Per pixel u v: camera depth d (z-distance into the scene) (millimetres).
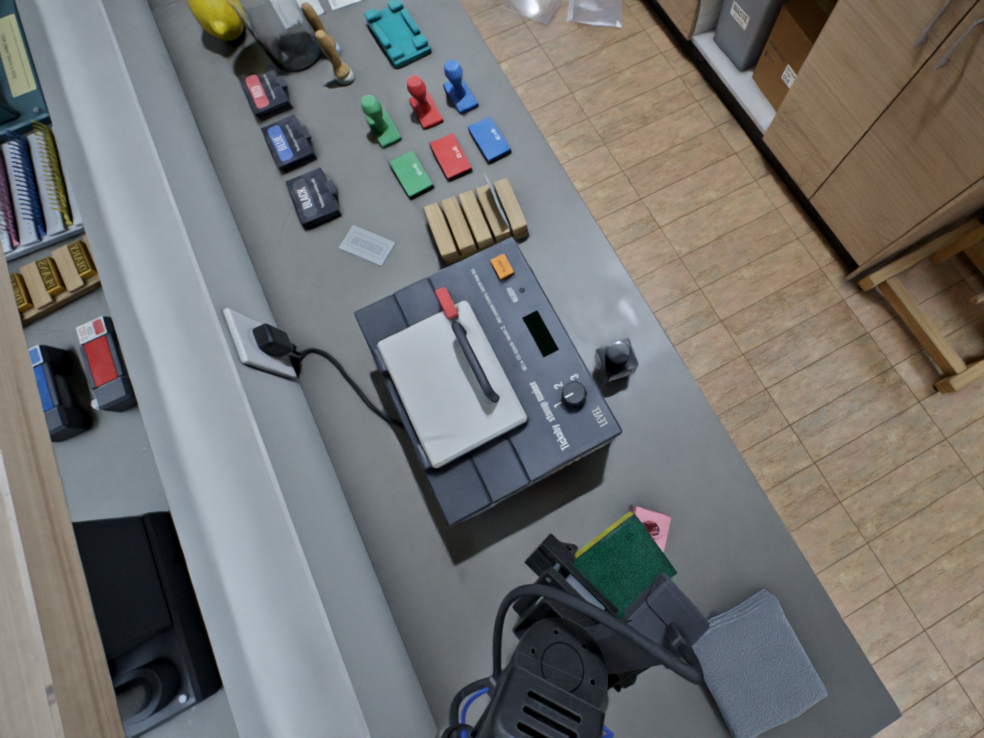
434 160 639
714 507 522
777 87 1549
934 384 1439
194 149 607
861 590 1327
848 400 1464
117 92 530
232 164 640
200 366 448
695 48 1746
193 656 469
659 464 534
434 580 506
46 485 195
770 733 468
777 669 460
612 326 577
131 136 515
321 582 411
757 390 1474
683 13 1655
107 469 538
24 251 602
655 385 558
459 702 252
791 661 460
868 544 1358
